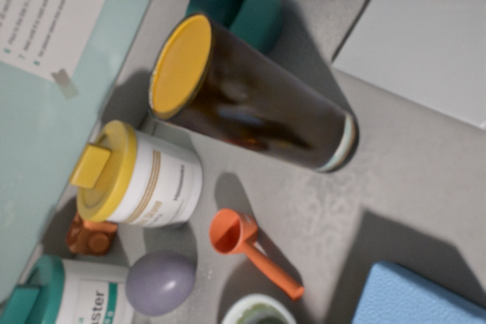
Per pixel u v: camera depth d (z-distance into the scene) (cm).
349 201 29.2
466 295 22.4
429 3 28.2
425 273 24.1
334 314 27.8
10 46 51.0
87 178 41.2
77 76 55.9
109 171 40.3
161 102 23.9
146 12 55.3
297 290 29.2
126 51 57.5
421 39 27.8
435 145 25.7
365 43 31.3
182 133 51.0
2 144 55.3
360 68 30.9
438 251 23.9
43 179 59.7
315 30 37.2
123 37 56.5
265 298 29.6
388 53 29.4
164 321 42.4
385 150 28.2
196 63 21.9
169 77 24.0
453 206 24.0
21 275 63.4
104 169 41.5
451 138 25.2
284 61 39.4
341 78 33.1
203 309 38.2
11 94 53.3
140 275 37.5
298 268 31.0
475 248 22.6
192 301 39.8
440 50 26.5
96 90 57.8
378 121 29.3
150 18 55.6
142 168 39.5
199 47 22.1
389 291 22.3
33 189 59.7
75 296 43.5
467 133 24.6
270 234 34.2
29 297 44.0
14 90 53.3
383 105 29.4
